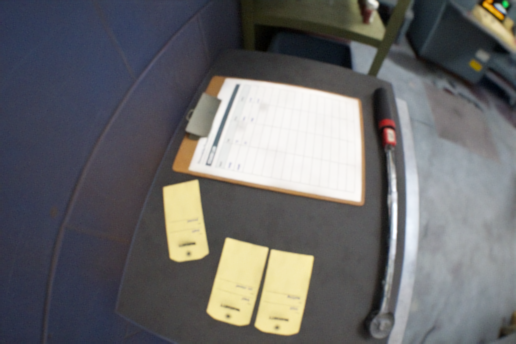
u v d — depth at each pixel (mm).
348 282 264
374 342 219
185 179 332
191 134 362
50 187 138
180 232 296
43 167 127
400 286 257
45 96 113
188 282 266
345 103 394
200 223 302
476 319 783
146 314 240
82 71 148
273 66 443
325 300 255
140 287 258
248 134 362
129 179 275
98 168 208
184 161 342
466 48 1428
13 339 56
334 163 339
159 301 251
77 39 125
